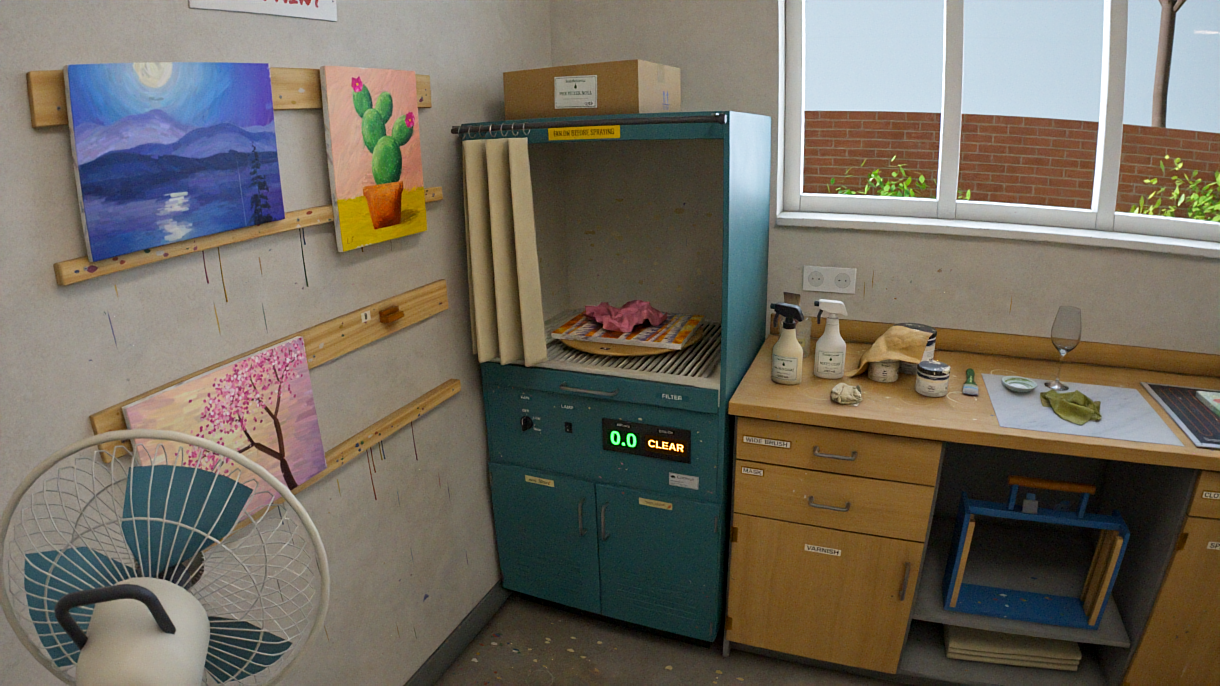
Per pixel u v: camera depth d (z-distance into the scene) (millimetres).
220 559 1173
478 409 2023
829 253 2059
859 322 2068
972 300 1920
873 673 1820
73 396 884
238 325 1189
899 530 1599
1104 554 1506
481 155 1660
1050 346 1844
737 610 1866
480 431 2044
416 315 1674
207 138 1024
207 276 1111
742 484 1739
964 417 1507
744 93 2015
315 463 1342
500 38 1923
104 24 847
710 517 1776
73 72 778
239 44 1102
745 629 1875
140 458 959
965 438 1448
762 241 1992
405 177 1531
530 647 2028
